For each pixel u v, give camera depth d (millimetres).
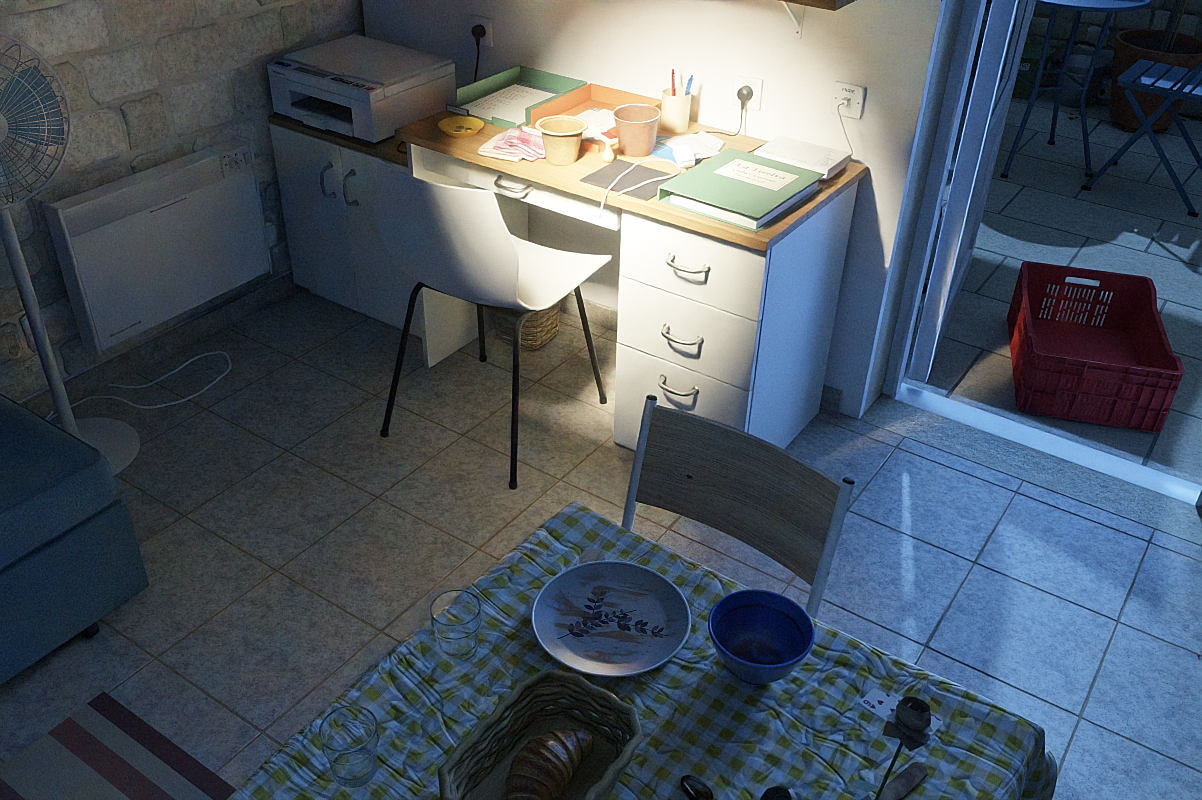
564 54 3097
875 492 2828
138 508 2696
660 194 2486
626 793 1181
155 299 3062
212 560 2549
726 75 2833
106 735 2124
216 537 2616
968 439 3035
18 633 2158
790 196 2445
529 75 3143
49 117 2396
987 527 2723
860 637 2401
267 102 3284
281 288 3567
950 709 1285
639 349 2734
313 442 2942
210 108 3115
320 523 2668
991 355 3416
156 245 3003
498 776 1186
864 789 896
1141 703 2267
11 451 2177
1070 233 4188
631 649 1344
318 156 3206
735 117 2876
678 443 1717
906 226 2829
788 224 2409
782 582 2540
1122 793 2082
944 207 4357
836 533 1578
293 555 2571
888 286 2883
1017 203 4410
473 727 1250
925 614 2465
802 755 1229
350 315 3515
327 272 3445
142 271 2995
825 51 2649
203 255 3150
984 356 3410
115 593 2332
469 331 3374
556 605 1401
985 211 4336
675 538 2657
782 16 2670
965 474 2902
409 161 2893
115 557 2298
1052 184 4587
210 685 2240
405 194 2498
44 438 2214
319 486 2787
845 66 2638
